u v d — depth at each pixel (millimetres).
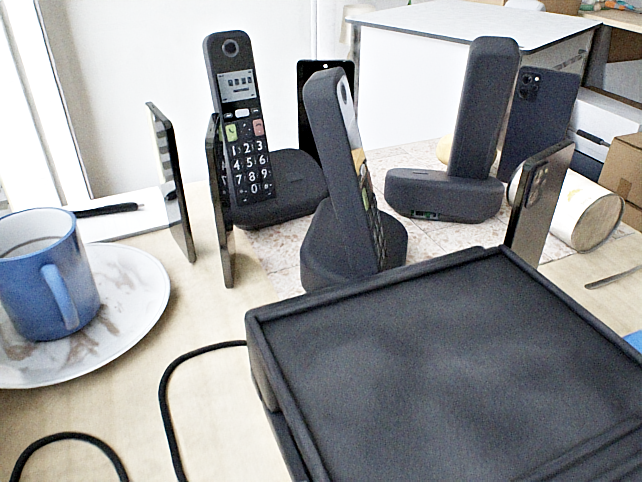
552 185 408
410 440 246
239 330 444
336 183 395
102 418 364
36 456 337
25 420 361
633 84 2832
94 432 354
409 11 1151
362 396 269
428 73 997
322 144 378
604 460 235
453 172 592
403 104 1073
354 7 1933
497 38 478
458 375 281
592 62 2609
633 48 2769
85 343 419
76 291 410
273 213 562
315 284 440
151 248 551
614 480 224
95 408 372
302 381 278
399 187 568
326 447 243
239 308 468
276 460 338
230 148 532
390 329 313
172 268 520
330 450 242
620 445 242
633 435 246
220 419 365
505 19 1080
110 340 422
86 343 419
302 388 274
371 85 1113
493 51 470
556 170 400
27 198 1783
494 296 339
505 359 291
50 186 1743
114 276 497
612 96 2479
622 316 457
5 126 1626
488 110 519
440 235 569
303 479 295
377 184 674
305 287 454
